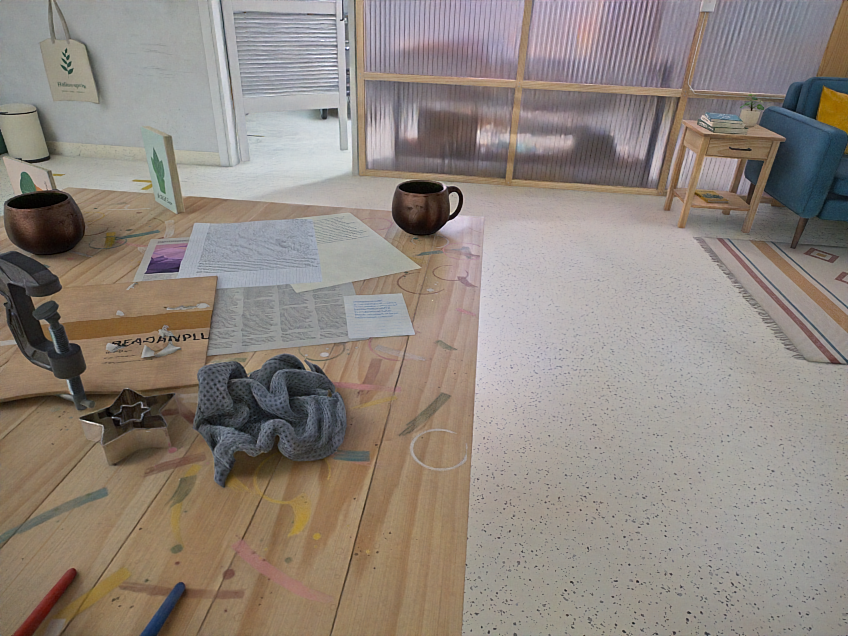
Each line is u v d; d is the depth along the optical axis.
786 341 2.257
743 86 6.494
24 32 3.869
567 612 1.214
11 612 0.391
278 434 0.514
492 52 3.740
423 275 0.894
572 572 1.300
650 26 3.731
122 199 1.156
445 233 1.058
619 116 6.762
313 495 0.493
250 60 3.990
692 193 3.273
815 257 3.040
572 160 4.052
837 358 2.149
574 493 1.511
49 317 0.523
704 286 2.678
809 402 1.907
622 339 2.222
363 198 3.644
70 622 0.387
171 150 1.040
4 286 0.530
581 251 3.001
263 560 0.434
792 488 1.558
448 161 4.563
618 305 2.474
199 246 0.955
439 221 1.021
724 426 1.779
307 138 5.092
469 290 0.854
